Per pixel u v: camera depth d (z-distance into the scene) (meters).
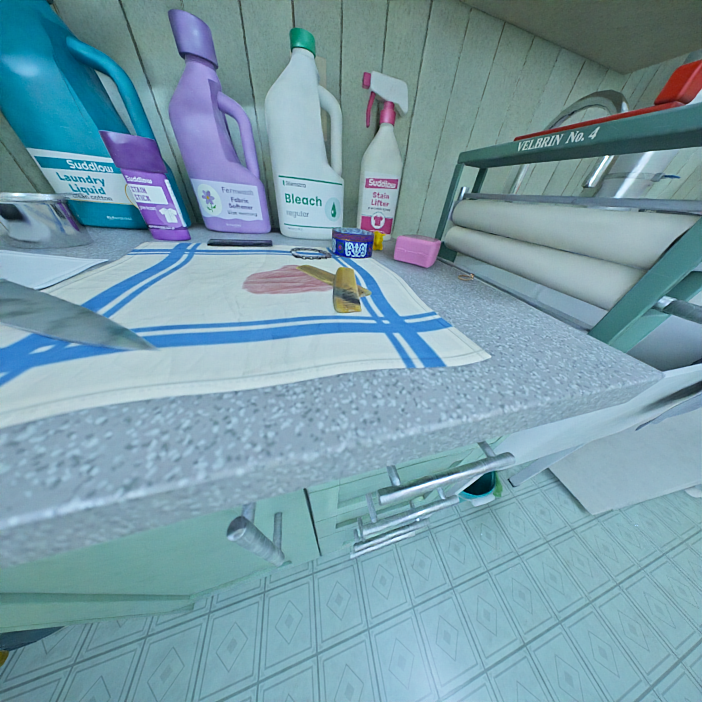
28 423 0.085
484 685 0.525
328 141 0.460
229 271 0.246
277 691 0.493
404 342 0.159
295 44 0.312
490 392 0.125
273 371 0.121
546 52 0.462
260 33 0.354
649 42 0.424
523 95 0.499
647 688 0.544
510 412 0.117
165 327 0.145
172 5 0.319
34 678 0.478
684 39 0.408
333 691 0.499
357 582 0.644
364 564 0.677
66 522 0.069
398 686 0.513
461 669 0.540
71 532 0.073
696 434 0.584
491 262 0.365
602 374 0.151
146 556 0.238
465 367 0.142
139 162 0.274
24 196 0.258
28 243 0.239
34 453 0.076
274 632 0.557
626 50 0.449
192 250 0.300
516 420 0.129
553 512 0.848
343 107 0.434
